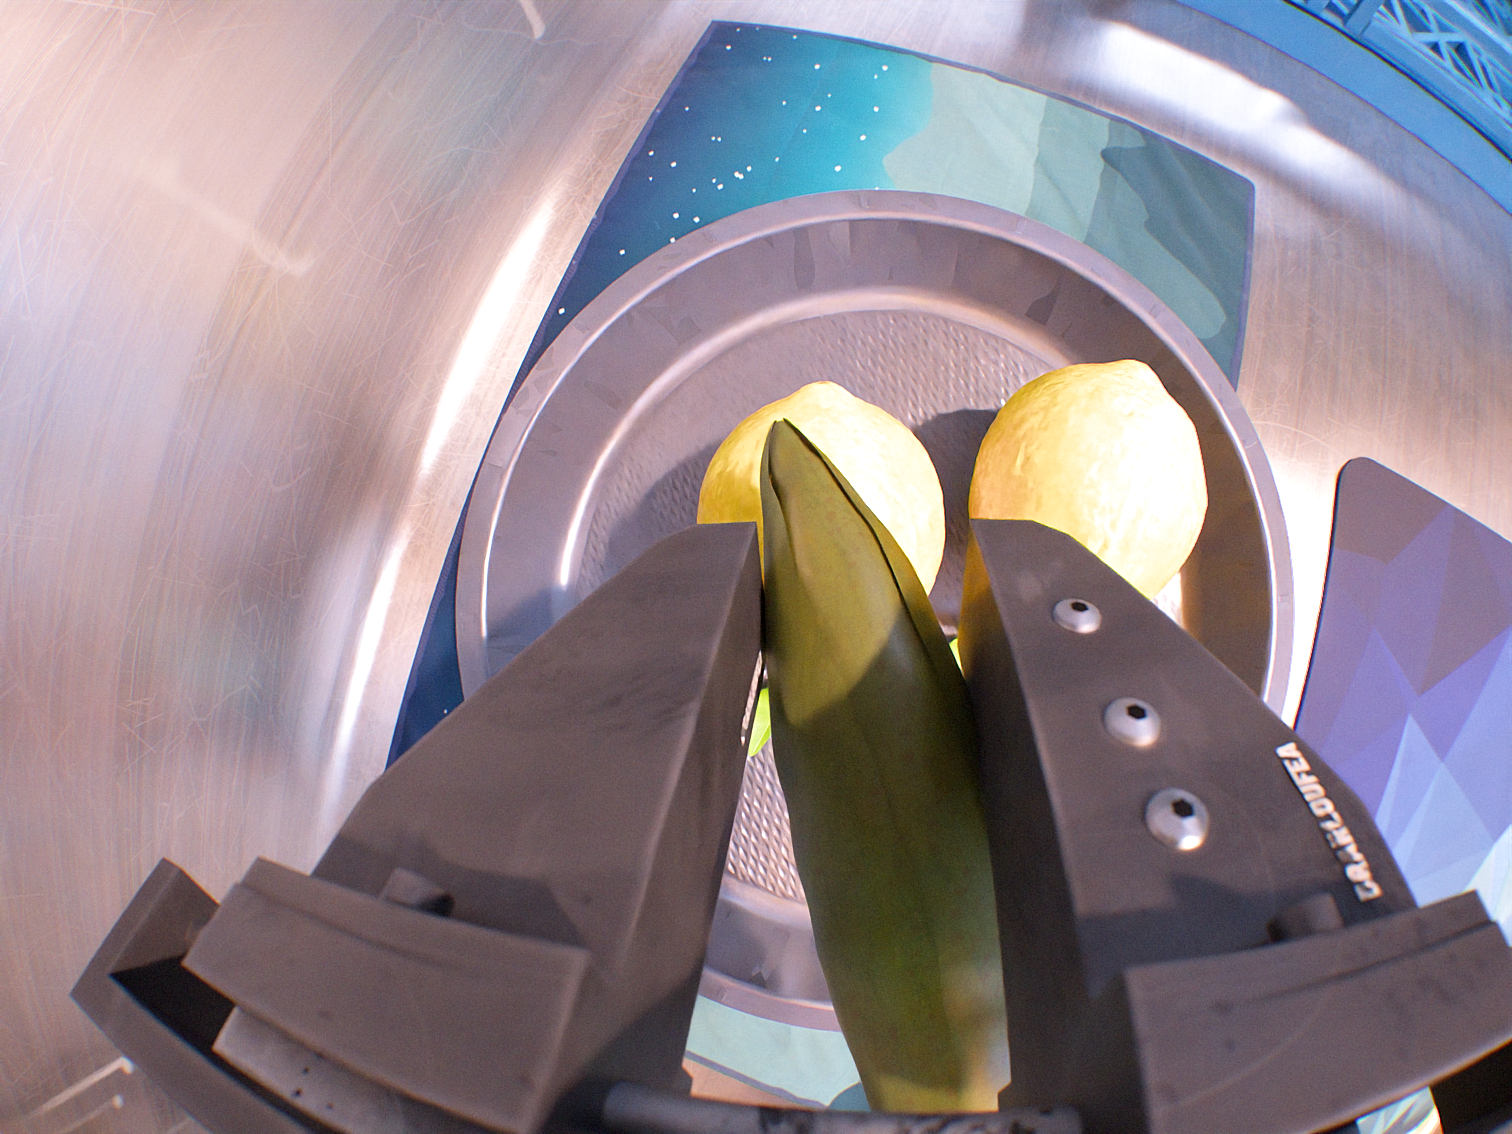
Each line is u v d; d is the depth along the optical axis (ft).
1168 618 0.215
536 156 0.664
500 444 0.612
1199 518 0.420
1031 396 0.462
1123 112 0.624
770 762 0.648
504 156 0.613
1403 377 0.551
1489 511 0.516
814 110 0.680
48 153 0.165
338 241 0.462
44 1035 0.244
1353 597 0.554
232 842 0.552
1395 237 0.550
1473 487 0.523
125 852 0.389
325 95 0.357
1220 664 0.188
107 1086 0.312
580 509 0.686
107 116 0.192
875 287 0.644
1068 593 0.236
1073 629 0.215
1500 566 0.503
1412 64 0.421
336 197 0.433
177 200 0.285
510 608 0.626
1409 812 0.519
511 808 0.170
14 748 0.260
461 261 0.641
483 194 0.617
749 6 0.708
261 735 0.580
